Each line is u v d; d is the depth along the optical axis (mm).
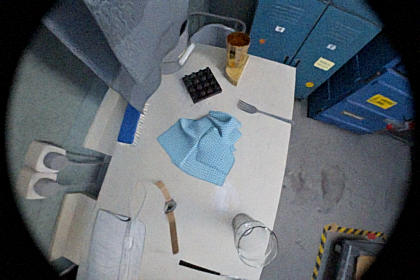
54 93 291
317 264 1091
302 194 1258
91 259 361
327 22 681
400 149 1372
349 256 942
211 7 1235
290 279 1064
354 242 970
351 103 951
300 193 1261
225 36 869
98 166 506
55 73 280
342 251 963
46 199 316
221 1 1159
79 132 393
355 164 1328
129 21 112
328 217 1201
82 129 401
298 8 672
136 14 115
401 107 799
